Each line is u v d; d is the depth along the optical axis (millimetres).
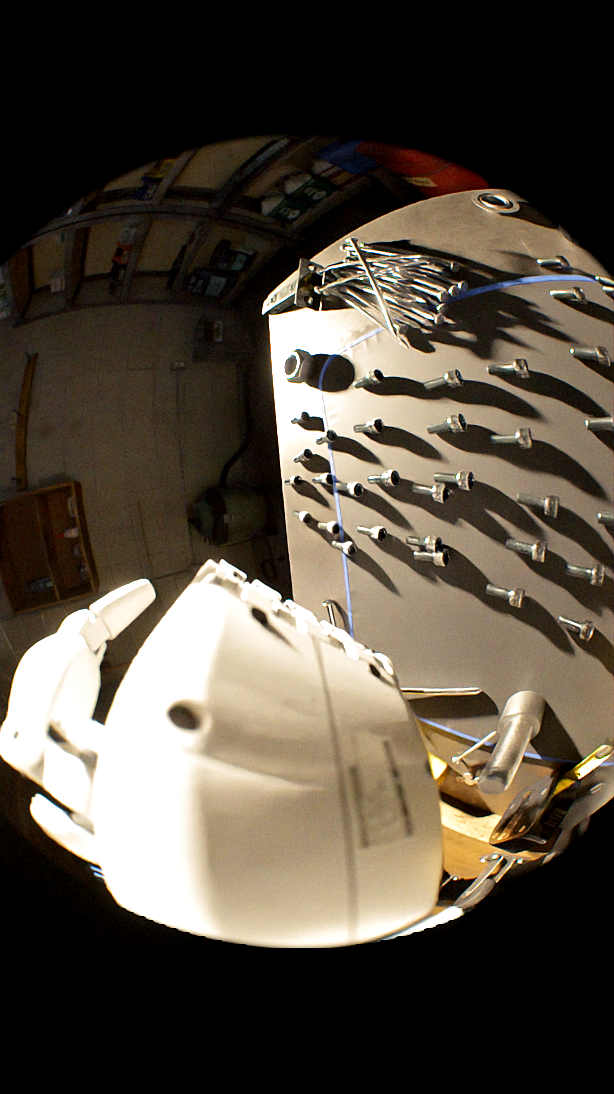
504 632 109
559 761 56
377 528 164
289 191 305
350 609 212
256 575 1949
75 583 1126
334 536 216
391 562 169
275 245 741
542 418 73
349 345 149
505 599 108
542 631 89
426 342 107
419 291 89
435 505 135
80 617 61
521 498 89
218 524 1331
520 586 100
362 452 168
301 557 261
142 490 1357
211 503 1450
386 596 178
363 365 146
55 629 1032
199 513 1311
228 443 1660
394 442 147
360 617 204
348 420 170
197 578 66
